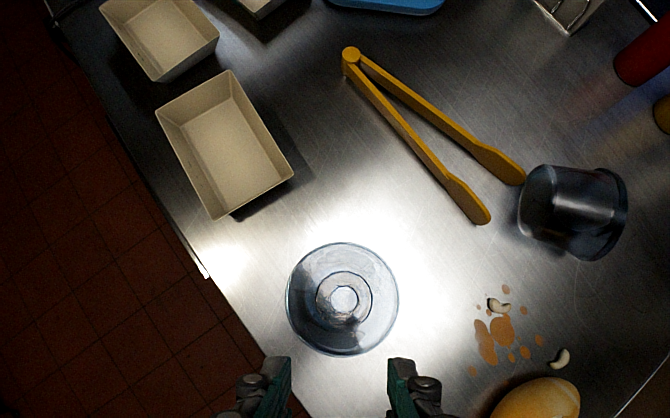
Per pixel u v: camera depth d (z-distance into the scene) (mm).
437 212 455
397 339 426
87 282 1316
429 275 440
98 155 1412
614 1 530
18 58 1494
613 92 496
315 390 413
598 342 428
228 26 499
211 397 1252
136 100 476
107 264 1332
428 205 457
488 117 481
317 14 506
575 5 477
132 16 498
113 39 493
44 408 1219
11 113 1441
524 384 398
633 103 494
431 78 490
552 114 485
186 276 1331
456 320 431
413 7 482
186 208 449
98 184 1389
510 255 447
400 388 157
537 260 446
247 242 443
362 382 415
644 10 594
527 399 374
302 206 453
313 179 460
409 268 442
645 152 479
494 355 423
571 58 504
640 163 475
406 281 439
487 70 495
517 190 463
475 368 420
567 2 485
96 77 481
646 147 481
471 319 431
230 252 441
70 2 495
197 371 1268
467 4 516
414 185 461
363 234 448
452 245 448
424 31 504
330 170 462
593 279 443
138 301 1309
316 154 466
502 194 462
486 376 419
